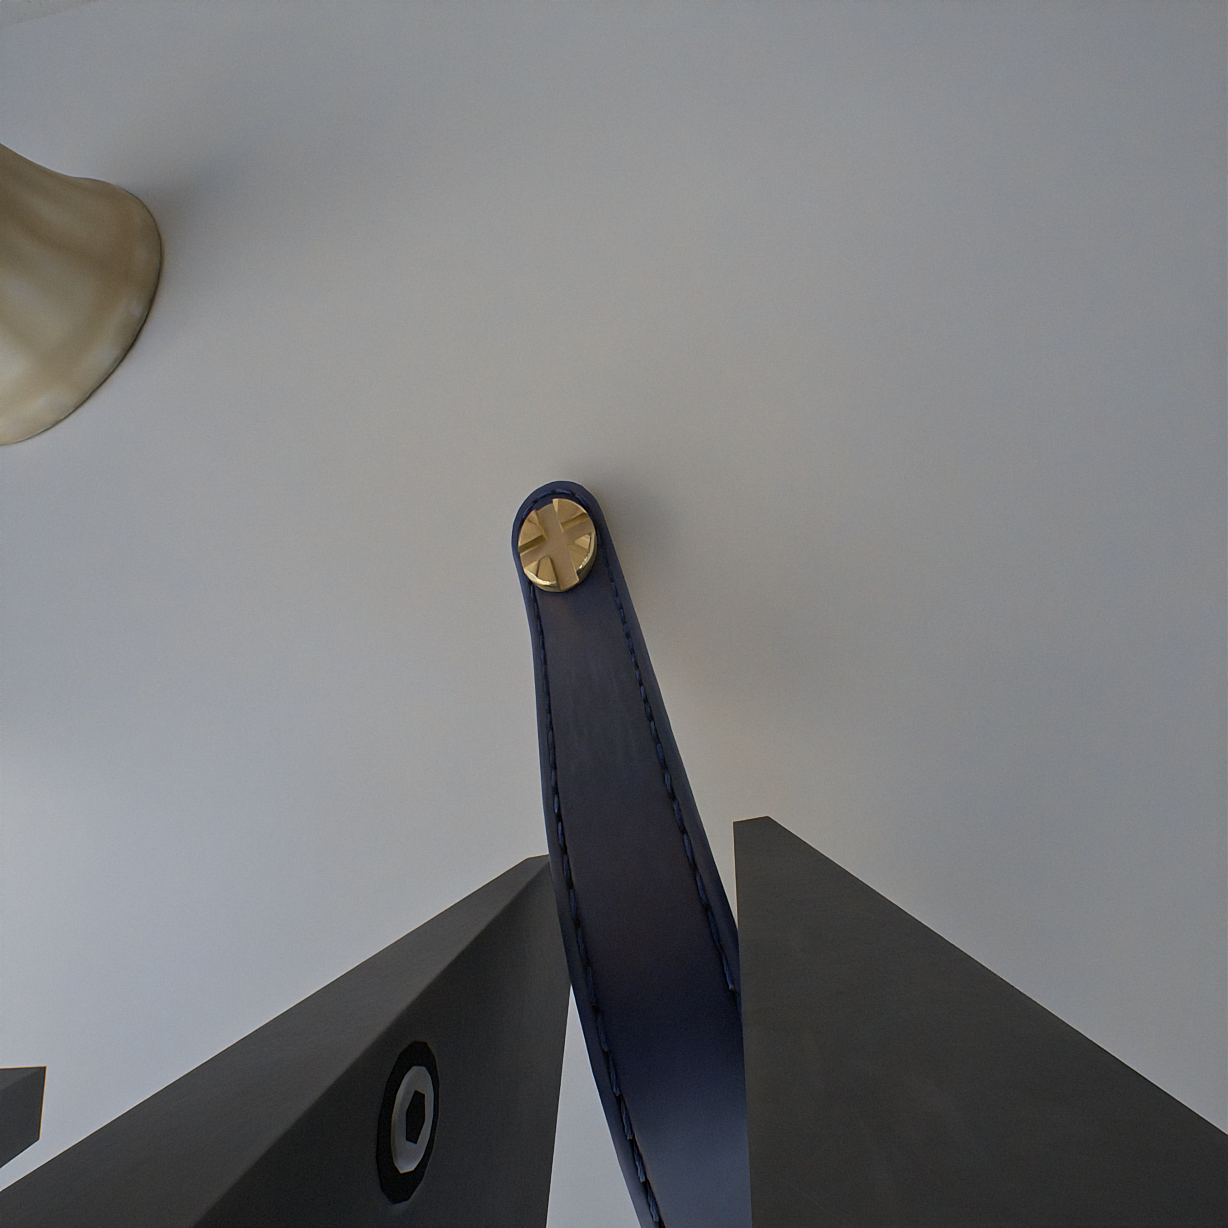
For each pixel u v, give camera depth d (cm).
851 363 12.0
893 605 10.5
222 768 12.0
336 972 10.4
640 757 7.5
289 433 14.2
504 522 12.4
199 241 16.9
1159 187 11.9
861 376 11.9
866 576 10.7
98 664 13.3
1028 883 8.9
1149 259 11.5
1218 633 9.4
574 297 13.8
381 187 16.1
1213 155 11.8
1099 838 8.9
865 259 12.6
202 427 14.8
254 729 12.1
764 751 10.2
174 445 14.8
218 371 15.2
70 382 15.4
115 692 13.0
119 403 15.6
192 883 11.4
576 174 14.9
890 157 13.3
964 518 10.7
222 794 11.8
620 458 12.3
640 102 15.2
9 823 12.5
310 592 12.8
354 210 16.1
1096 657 9.7
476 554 12.3
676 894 6.5
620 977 6.3
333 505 13.3
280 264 16.0
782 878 5.2
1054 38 13.4
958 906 9.0
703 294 13.2
